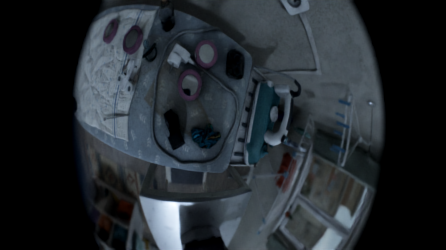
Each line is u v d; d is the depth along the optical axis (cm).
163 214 22.9
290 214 94.2
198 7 25.3
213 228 34.8
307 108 72.9
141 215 84.3
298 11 11.4
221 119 29.6
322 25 10.1
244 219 163.7
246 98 35.1
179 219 26.5
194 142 26.7
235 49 26.9
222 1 21.8
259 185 154.7
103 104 8.3
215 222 36.2
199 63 21.1
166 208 23.3
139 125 17.5
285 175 67.0
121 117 13.6
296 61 34.1
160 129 21.1
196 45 21.2
